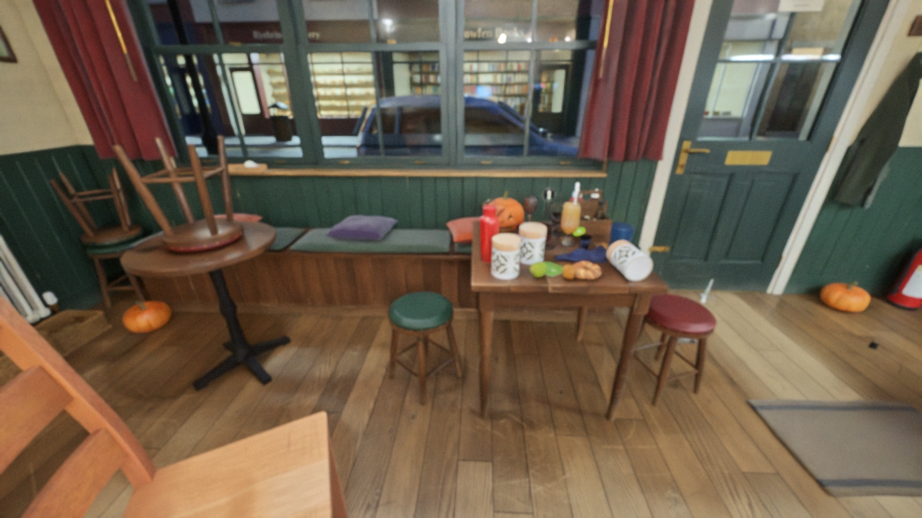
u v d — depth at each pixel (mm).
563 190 2392
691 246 2527
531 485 1361
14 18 2078
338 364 1971
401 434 1566
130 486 1365
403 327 1572
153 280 2364
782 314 2387
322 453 982
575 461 1448
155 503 883
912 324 2278
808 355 2018
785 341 2131
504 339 2162
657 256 2564
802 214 2378
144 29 2238
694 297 2589
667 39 1823
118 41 2004
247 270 2293
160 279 2359
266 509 856
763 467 1421
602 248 1467
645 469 1416
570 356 2021
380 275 2257
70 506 735
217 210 2587
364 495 1330
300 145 2452
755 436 1548
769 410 1661
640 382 1838
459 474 1401
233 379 1872
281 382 1851
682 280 2637
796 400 1713
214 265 1460
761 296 2596
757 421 1618
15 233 2101
